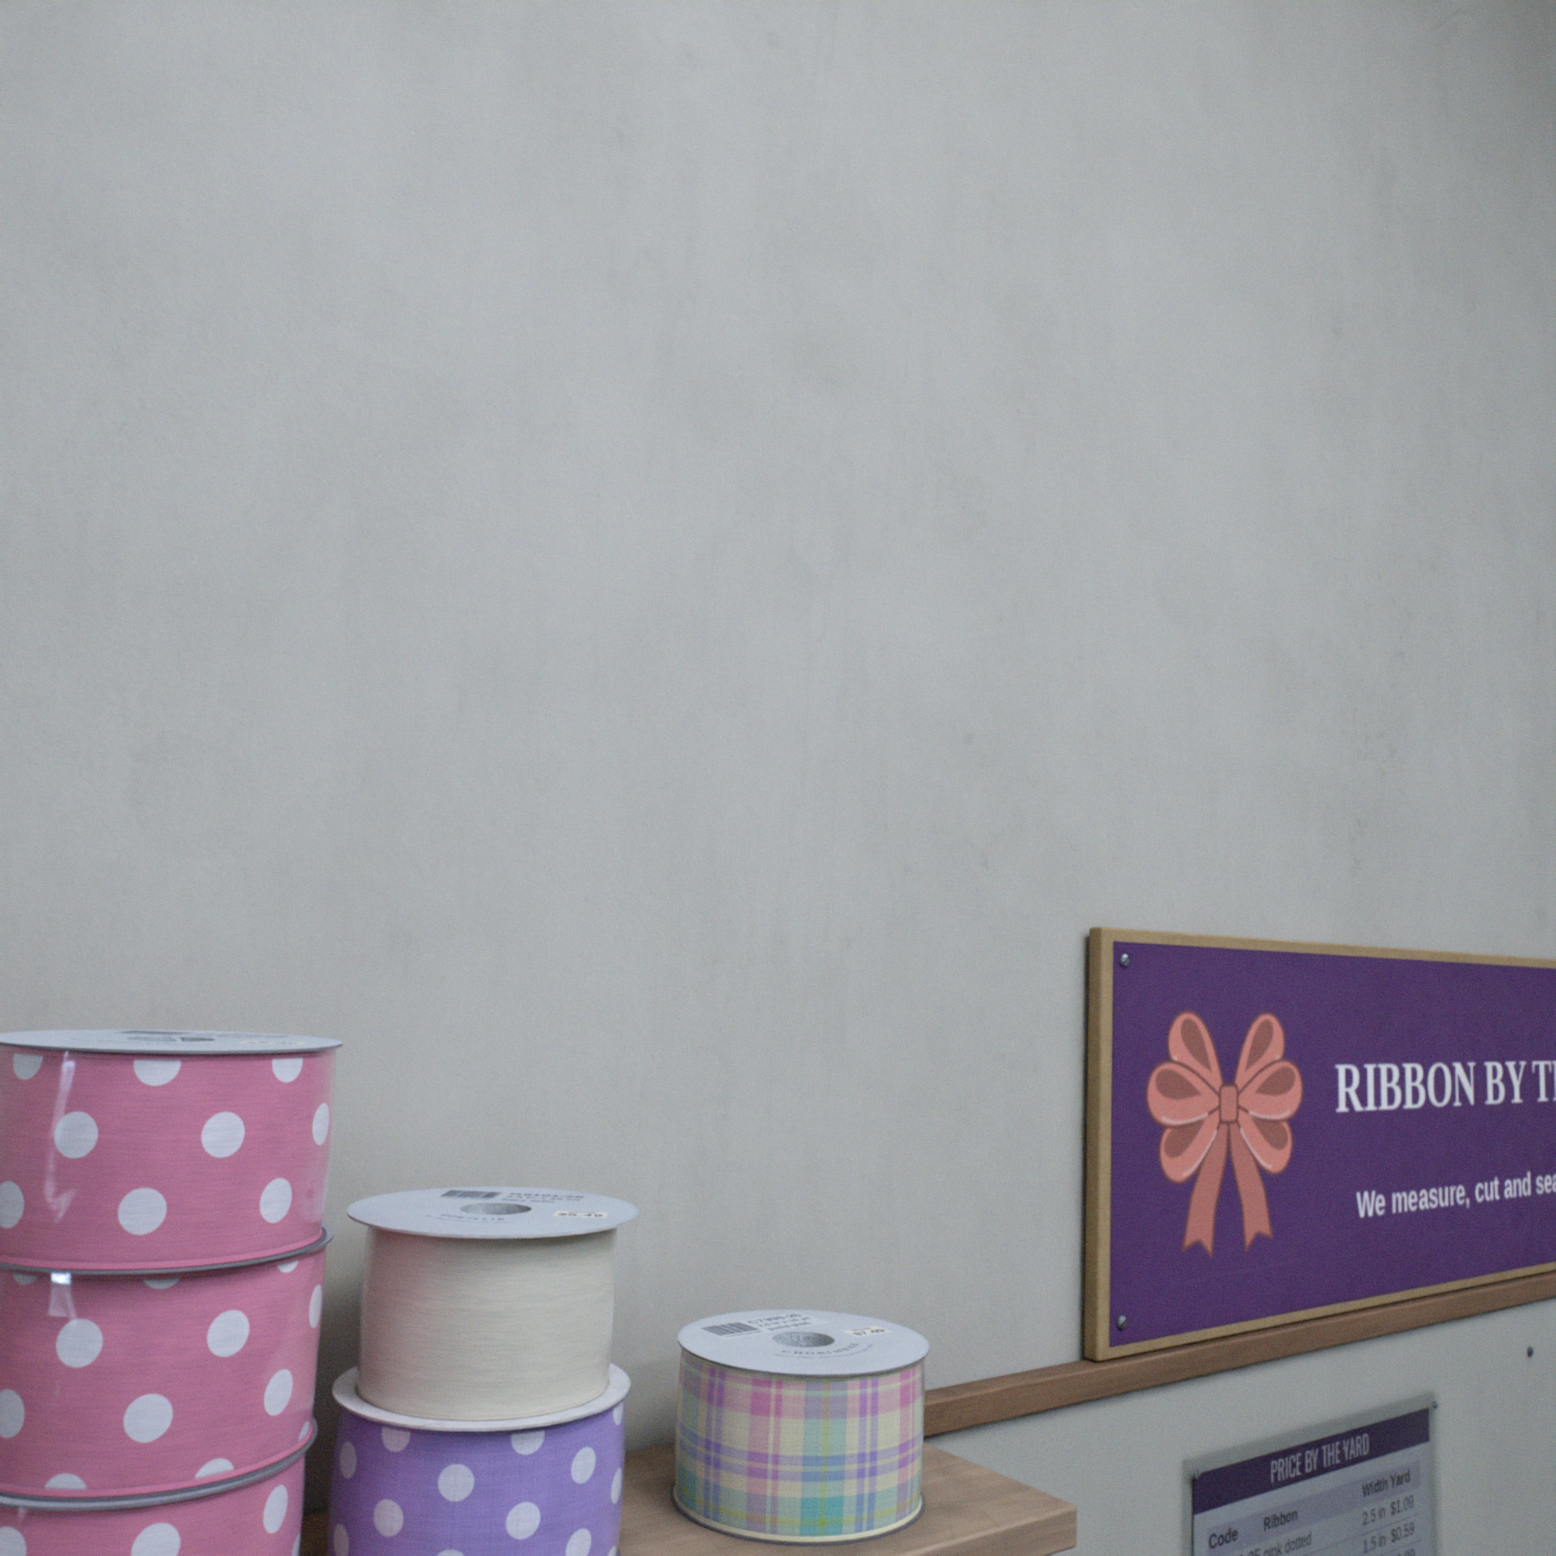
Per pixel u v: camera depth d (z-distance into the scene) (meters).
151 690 0.597
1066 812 0.930
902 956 0.835
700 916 0.752
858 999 0.812
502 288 0.714
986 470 0.913
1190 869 1.002
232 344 0.630
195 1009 0.597
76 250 0.594
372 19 0.684
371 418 0.666
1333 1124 1.051
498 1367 0.521
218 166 0.633
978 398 0.914
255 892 0.616
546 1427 0.524
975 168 0.931
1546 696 1.345
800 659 0.808
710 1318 0.683
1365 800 1.144
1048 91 0.982
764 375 0.810
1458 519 1.273
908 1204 0.821
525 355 0.718
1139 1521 0.891
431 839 0.666
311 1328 0.489
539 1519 0.518
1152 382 1.024
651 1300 0.715
